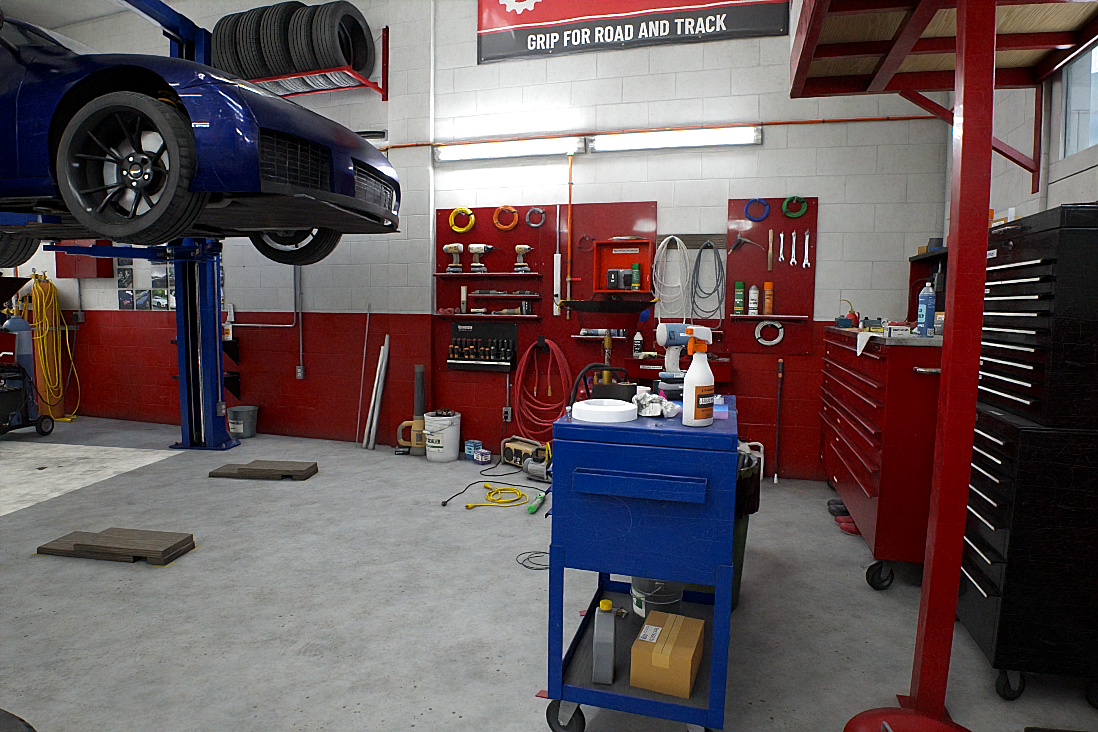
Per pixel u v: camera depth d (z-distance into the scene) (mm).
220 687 1938
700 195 4514
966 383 1703
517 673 2071
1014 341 1972
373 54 5060
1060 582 1757
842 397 3576
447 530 3411
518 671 2083
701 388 1547
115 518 3450
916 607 2526
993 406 2122
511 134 4883
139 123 2631
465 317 5112
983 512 1969
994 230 2065
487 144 4860
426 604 2551
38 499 3728
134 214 2684
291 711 1836
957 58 1683
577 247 4794
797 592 2682
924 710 1807
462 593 2658
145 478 4267
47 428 5557
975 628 1991
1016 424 1789
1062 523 1743
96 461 4684
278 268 5629
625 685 1734
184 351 5103
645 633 1798
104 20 6009
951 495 1738
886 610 2506
